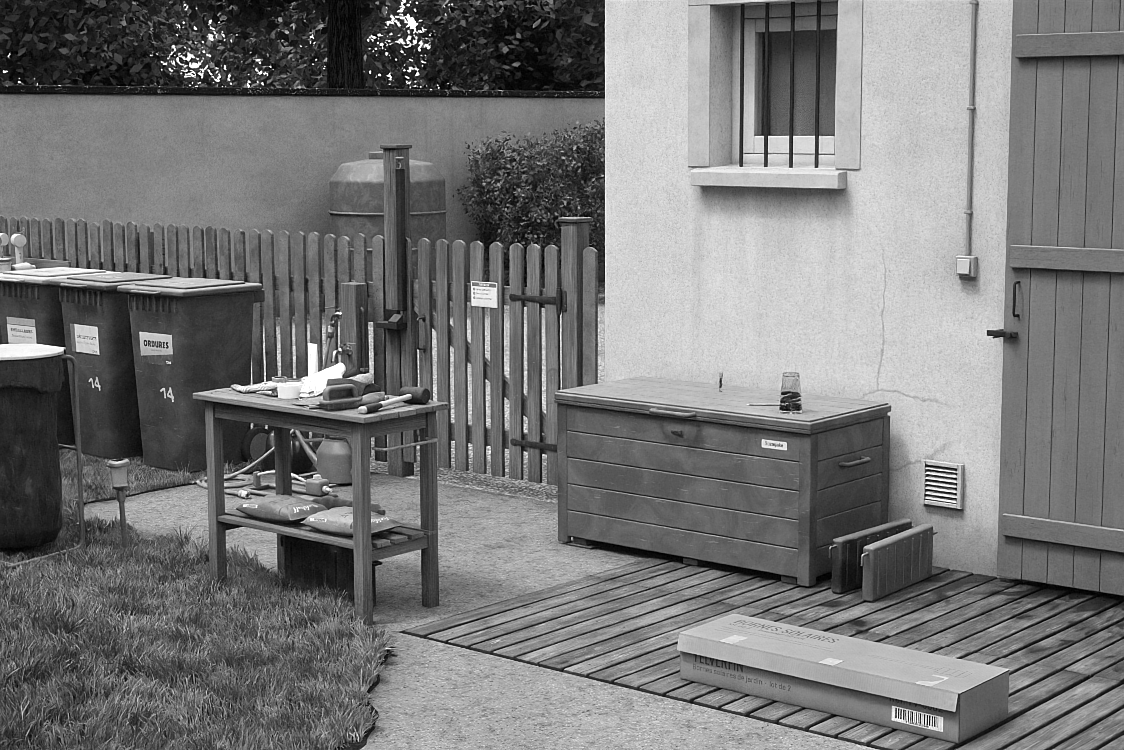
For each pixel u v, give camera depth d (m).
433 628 6.345
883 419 7.164
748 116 7.738
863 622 6.397
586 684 5.737
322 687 5.565
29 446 7.327
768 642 5.630
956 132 6.959
